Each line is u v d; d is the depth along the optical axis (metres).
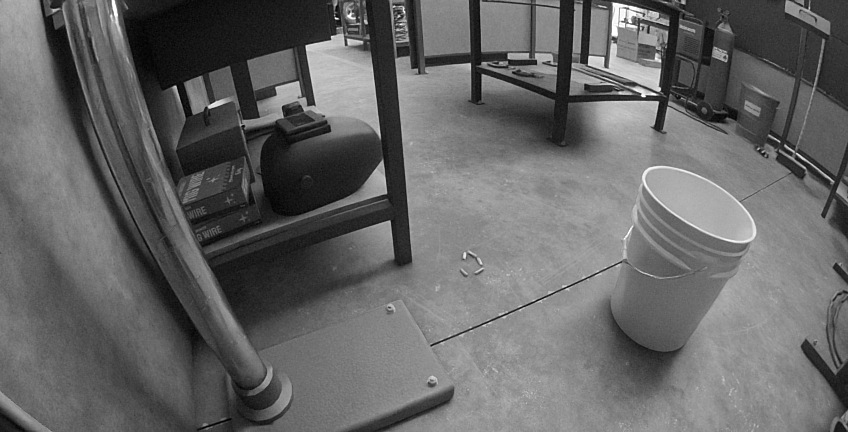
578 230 1.143
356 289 1.022
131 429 0.464
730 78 2.070
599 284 0.962
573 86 1.626
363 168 0.937
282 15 0.908
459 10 2.606
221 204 0.817
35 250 0.326
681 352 0.767
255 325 0.955
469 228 1.181
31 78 0.293
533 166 1.480
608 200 1.271
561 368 0.788
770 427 0.555
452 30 2.727
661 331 0.733
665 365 0.749
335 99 2.487
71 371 0.356
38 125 0.334
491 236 1.144
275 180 0.849
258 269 1.122
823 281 0.848
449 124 1.887
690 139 1.838
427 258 1.090
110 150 0.313
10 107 0.251
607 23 3.079
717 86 2.034
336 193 0.928
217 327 0.537
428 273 1.044
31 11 0.238
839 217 1.212
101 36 0.224
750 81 1.870
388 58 0.677
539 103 2.178
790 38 1.197
